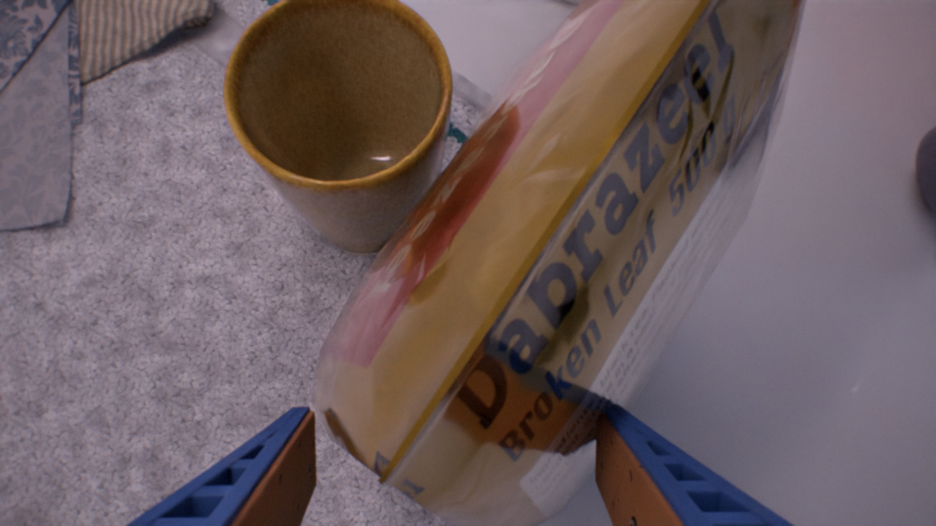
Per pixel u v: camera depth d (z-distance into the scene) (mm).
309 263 353
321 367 171
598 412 150
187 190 362
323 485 324
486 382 106
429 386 107
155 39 374
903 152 383
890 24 405
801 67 396
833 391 346
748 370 348
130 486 322
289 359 339
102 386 334
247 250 354
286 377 337
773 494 332
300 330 343
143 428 329
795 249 366
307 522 319
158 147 368
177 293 347
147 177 364
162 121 372
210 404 333
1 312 342
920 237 370
